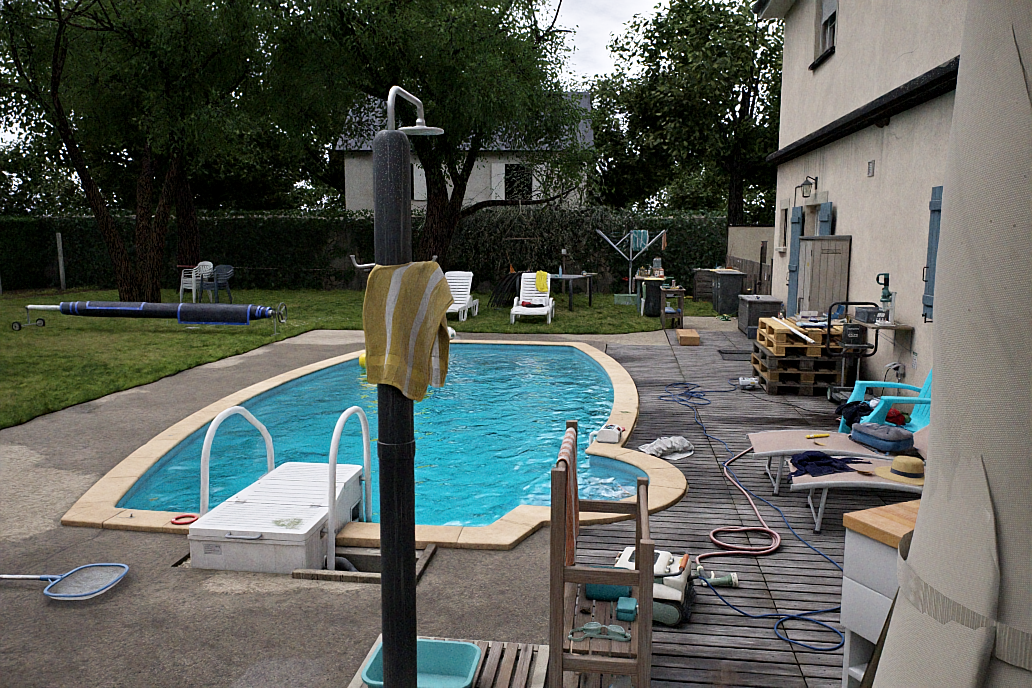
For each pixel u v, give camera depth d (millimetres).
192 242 21985
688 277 22154
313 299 20504
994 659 579
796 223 12573
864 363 9143
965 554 600
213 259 24043
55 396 8581
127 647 3461
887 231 8446
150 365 10453
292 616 3745
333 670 3287
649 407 8191
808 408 8177
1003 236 562
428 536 4631
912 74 7808
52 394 8604
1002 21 565
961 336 602
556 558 2559
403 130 2723
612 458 6326
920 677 623
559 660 2604
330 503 4446
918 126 7615
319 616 3746
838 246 9796
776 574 4226
